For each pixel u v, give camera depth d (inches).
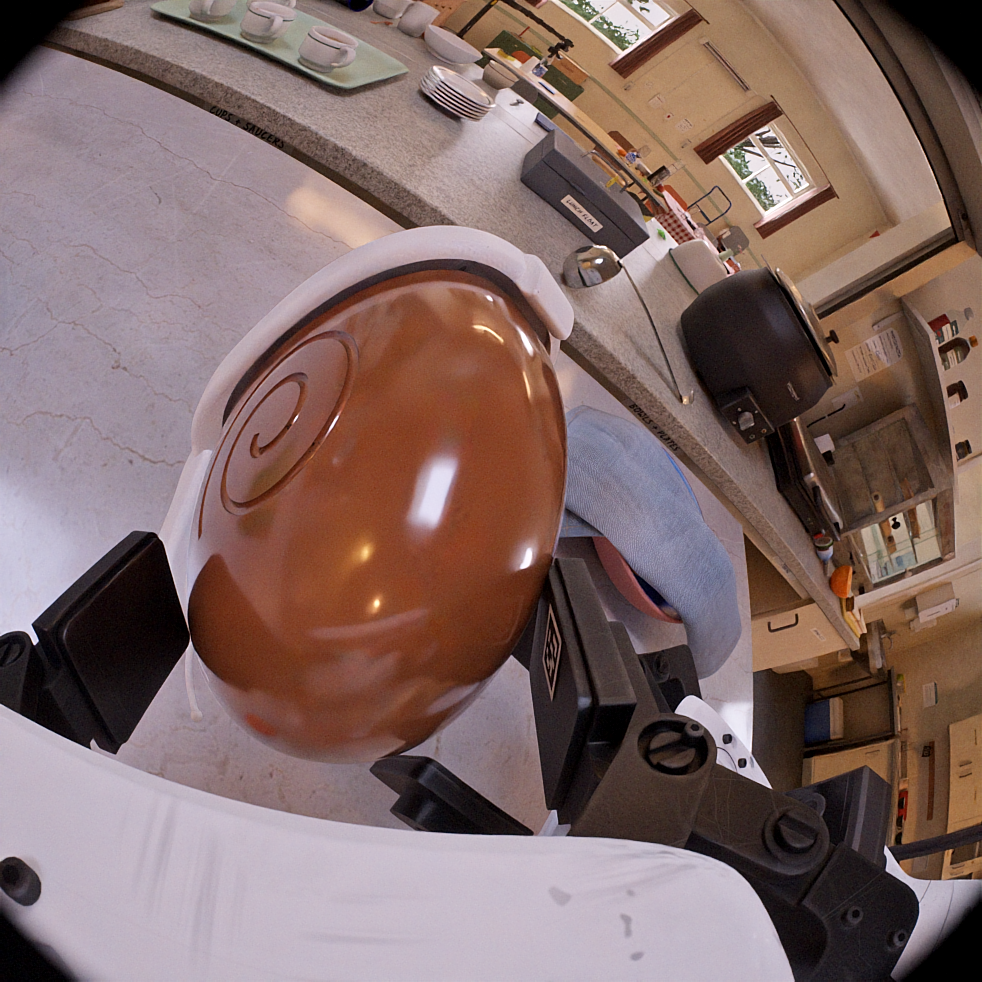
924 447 39.12
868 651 95.86
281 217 14.22
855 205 158.70
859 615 50.74
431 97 24.37
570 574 3.25
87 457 8.09
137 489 8.78
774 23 89.97
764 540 39.07
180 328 10.61
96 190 9.30
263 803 8.04
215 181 12.71
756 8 89.47
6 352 6.85
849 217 165.89
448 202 20.44
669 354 31.58
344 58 18.11
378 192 19.11
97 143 9.41
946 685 92.94
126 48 10.25
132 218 10.16
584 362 27.75
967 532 93.66
